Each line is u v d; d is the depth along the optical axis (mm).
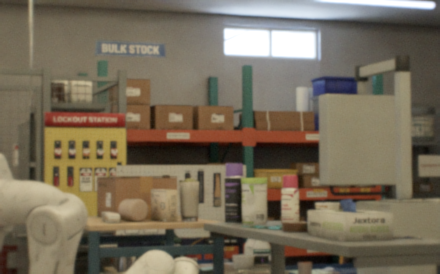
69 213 1914
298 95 8907
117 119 5934
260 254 5151
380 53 9722
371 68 4125
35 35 8567
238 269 5002
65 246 1908
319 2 8572
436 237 3807
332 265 5557
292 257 9294
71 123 5838
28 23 8552
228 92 9154
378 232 2182
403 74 3877
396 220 3751
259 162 9226
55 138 5786
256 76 9258
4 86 5717
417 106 8761
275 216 8464
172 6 8729
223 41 9162
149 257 2208
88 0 8406
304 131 8217
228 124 8081
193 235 5283
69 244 1918
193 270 2237
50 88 5809
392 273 3734
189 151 8996
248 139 8039
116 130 5913
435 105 8824
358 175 4181
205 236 5305
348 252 2021
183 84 9008
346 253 2030
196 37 9073
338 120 4162
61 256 1908
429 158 8767
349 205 2271
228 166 2987
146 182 3371
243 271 4897
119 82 5953
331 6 8779
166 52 8967
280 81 9340
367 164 4199
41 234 1907
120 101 5949
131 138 7707
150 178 3377
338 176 4149
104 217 3182
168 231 3728
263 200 2912
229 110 8090
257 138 8070
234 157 9143
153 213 3272
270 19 9335
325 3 8624
